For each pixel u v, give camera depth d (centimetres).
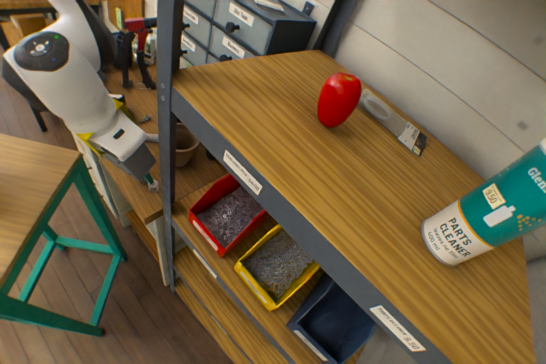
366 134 36.8
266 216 58.2
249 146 26.2
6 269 40.1
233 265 53.2
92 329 89.2
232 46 54.7
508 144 39.9
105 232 94.4
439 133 47.9
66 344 94.1
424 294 21.6
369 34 48.5
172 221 56.2
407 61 46.0
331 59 53.6
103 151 38.6
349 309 54.9
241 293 49.9
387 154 35.3
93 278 115.2
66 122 33.0
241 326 78.2
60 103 28.4
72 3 30.0
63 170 56.8
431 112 47.2
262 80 36.4
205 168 72.4
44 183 53.0
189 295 113.3
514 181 18.2
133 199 58.6
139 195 59.9
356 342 43.9
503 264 28.9
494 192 19.7
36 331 92.4
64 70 26.1
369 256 22.4
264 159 25.7
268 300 45.6
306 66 45.7
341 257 21.8
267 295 46.3
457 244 22.9
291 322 46.6
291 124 31.5
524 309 24.9
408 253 24.3
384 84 51.2
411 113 50.1
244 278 50.6
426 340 19.0
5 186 48.9
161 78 29.2
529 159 17.5
